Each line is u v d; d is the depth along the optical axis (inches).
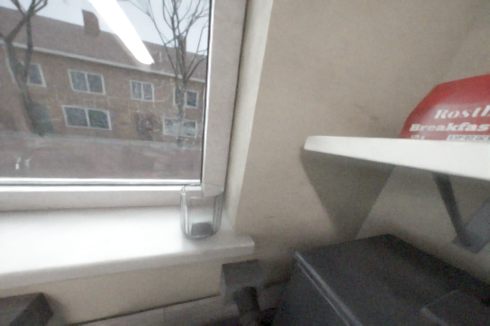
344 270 6.58
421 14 7.78
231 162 12.22
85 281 8.84
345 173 10.89
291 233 11.96
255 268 11.19
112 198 11.97
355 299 5.37
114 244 8.58
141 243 8.85
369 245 8.44
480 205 8.36
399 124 10.38
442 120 5.95
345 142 5.51
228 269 10.88
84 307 9.56
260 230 10.93
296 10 6.34
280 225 11.26
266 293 13.21
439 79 9.74
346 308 5.07
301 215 11.43
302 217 11.55
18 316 7.29
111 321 9.87
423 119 6.45
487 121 5.04
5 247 7.70
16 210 10.65
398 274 6.65
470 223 8.52
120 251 8.15
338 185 11.19
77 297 9.13
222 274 10.93
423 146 3.60
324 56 7.36
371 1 6.94
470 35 8.89
